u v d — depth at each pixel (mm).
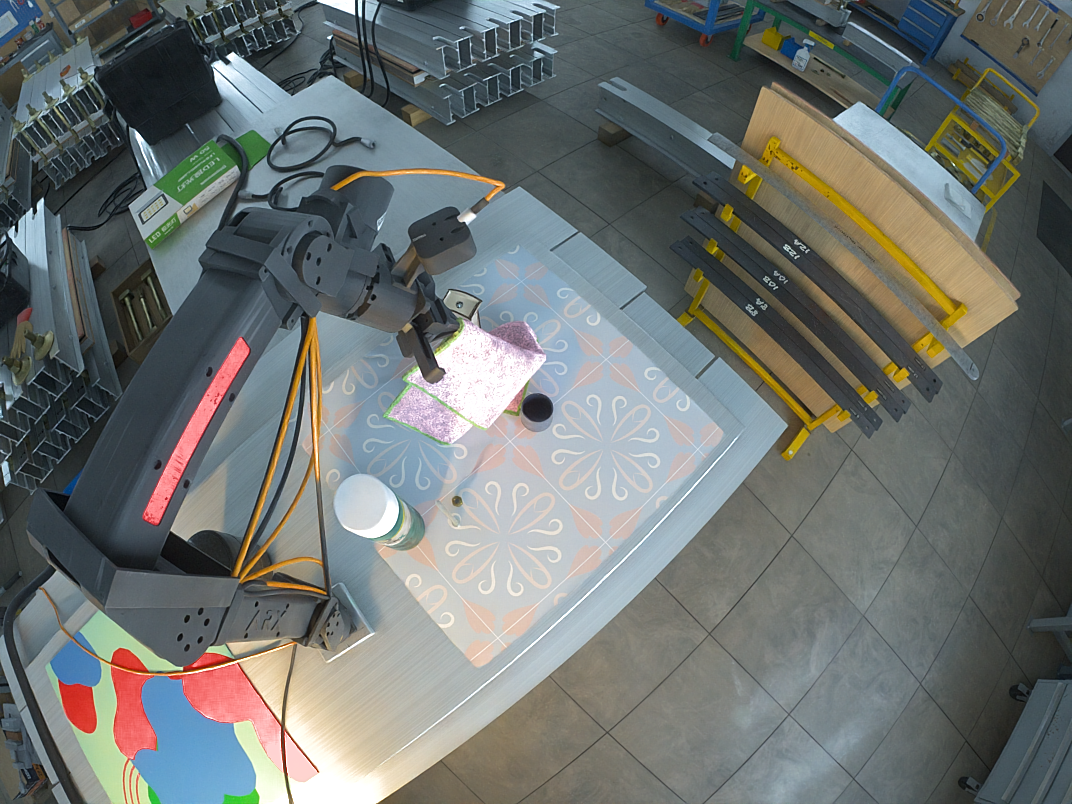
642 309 794
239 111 1843
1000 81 3070
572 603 605
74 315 1632
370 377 720
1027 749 984
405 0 2012
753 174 1148
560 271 791
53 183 2511
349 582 611
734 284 1565
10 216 2285
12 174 2163
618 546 631
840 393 1419
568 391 712
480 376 585
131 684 525
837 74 2718
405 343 444
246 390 741
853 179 991
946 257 887
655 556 650
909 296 997
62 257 1775
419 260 391
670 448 681
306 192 1372
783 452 1765
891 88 1700
